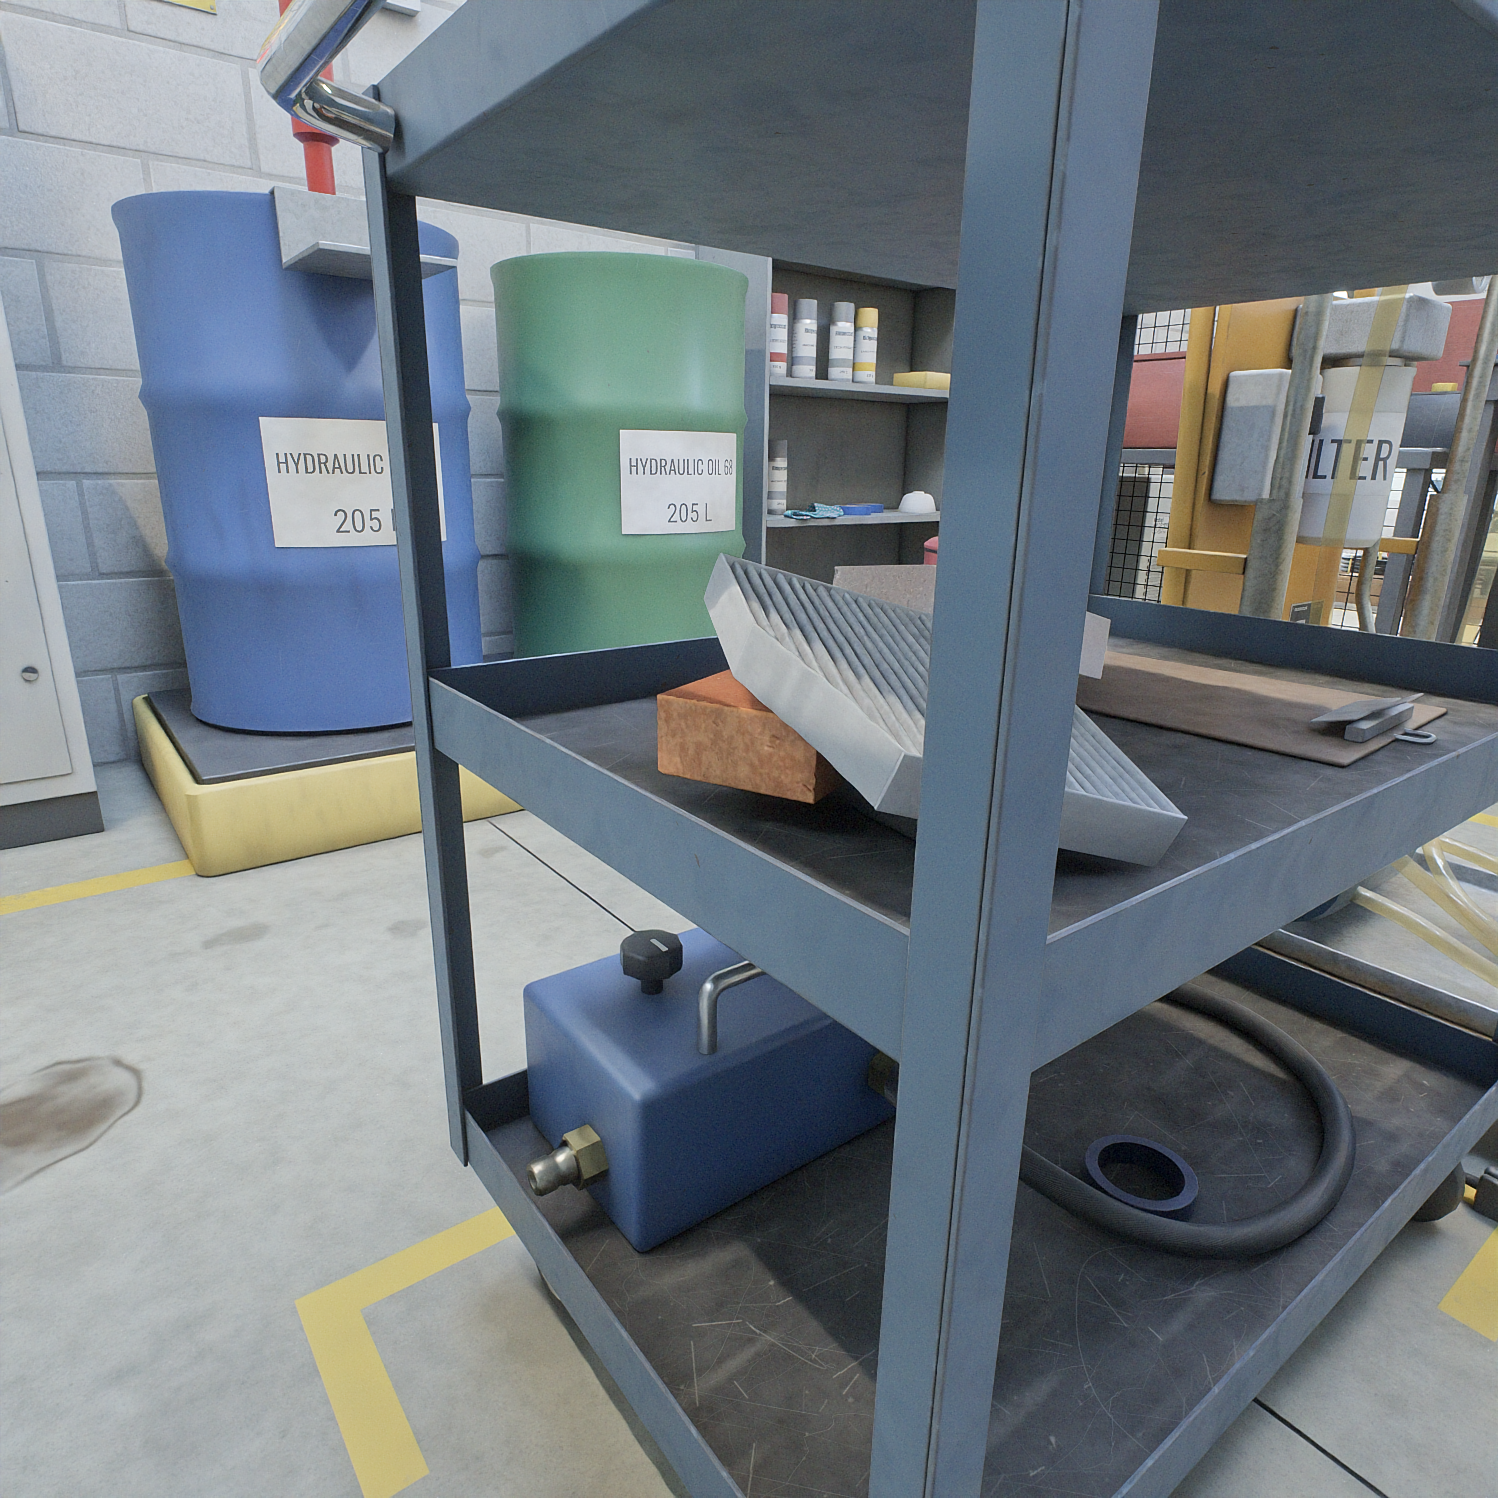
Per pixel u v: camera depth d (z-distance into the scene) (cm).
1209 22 33.4
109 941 133.2
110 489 195.1
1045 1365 58.5
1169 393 258.5
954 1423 33.3
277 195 146.5
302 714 172.9
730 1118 67.6
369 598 171.4
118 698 204.8
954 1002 28.7
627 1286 63.6
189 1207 86.9
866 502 317.0
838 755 42.3
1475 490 205.0
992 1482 51.8
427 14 208.7
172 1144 94.7
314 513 163.6
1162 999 98.7
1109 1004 33.6
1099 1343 60.1
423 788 67.0
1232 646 97.4
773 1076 69.3
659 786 56.4
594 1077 66.5
